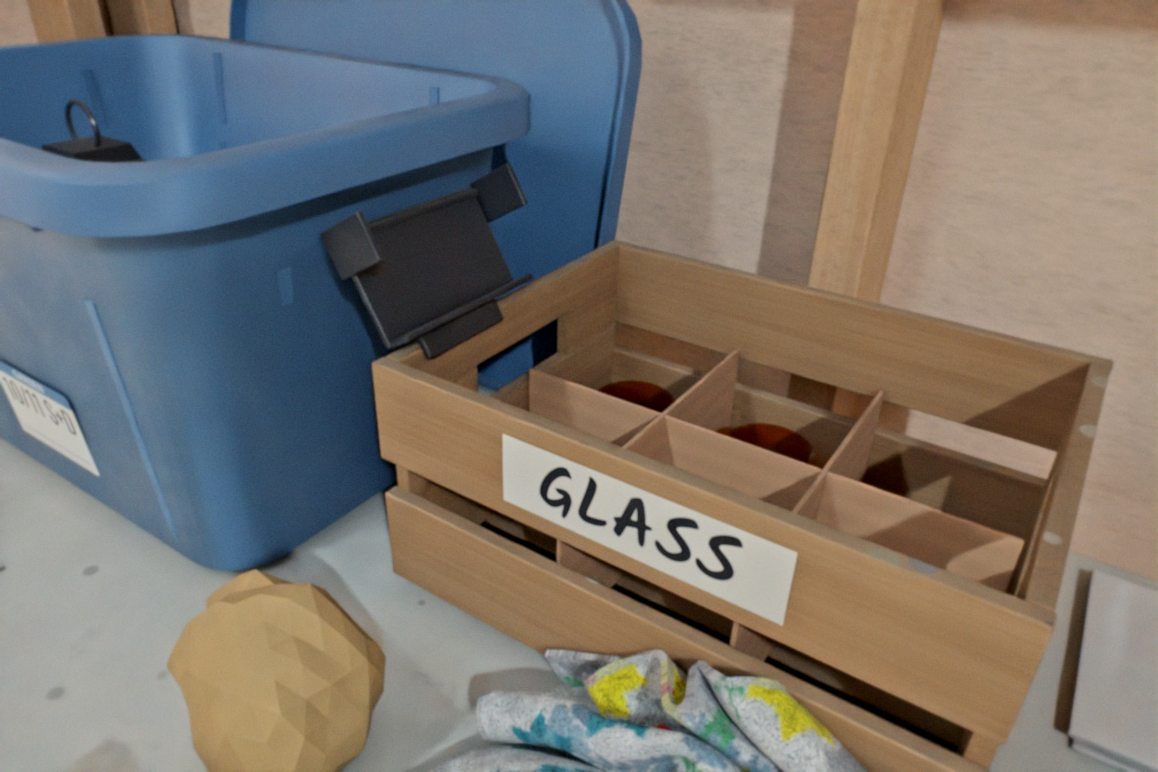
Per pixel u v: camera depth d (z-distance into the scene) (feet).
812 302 1.785
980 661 1.003
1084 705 1.452
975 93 1.937
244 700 1.171
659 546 1.229
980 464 1.722
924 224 2.116
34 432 1.945
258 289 1.455
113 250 1.289
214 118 2.471
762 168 2.299
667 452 1.682
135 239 1.273
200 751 1.272
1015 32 1.846
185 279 1.333
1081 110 1.834
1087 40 1.779
